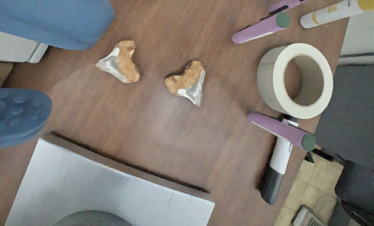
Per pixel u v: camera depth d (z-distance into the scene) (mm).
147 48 157
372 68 513
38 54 134
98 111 147
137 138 147
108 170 128
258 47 166
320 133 584
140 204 126
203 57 160
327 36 175
